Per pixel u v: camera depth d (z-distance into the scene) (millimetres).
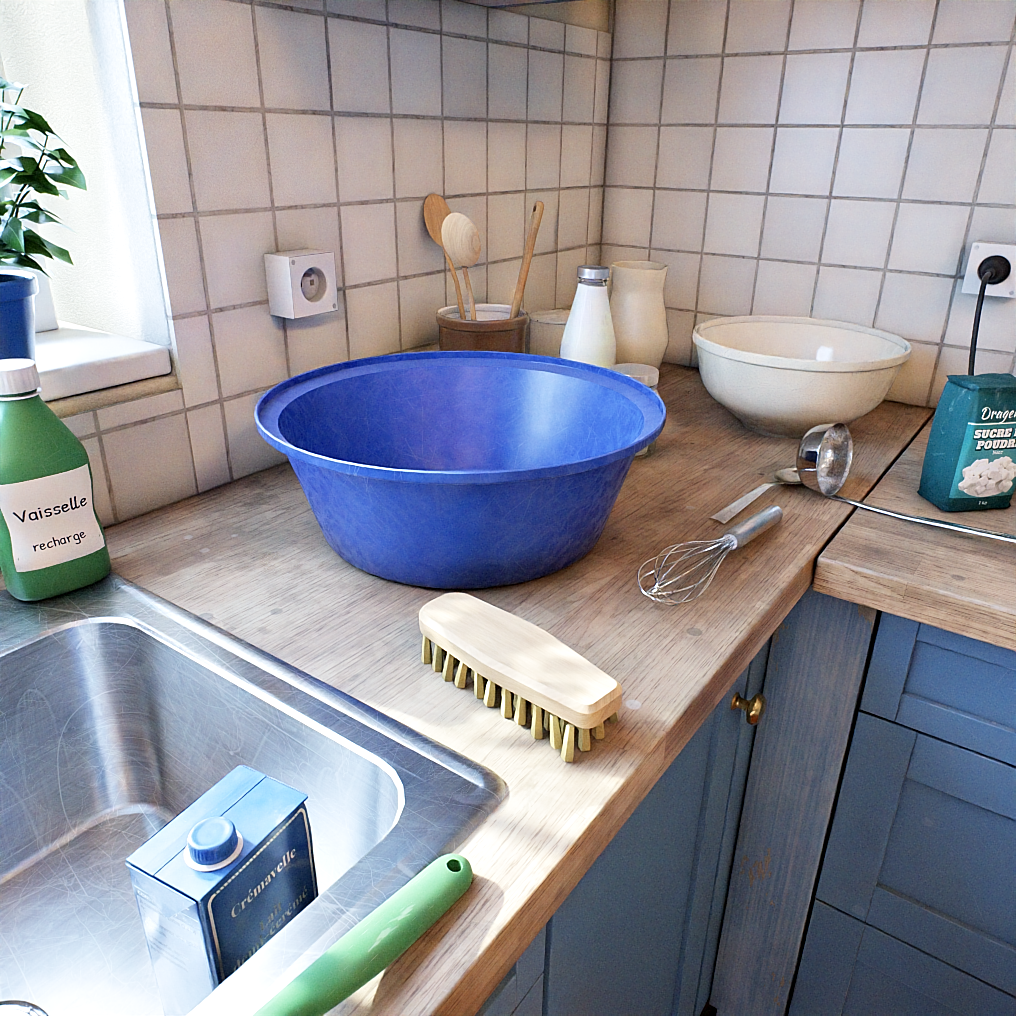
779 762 976
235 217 887
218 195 864
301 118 923
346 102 969
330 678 625
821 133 1245
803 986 1069
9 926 641
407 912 417
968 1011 937
